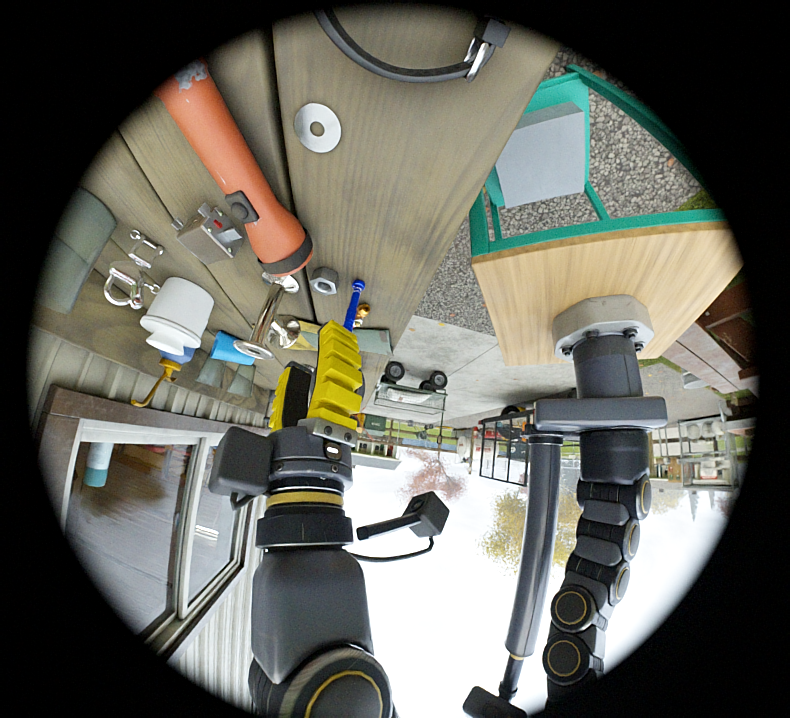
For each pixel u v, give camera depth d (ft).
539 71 0.210
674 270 0.607
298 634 0.171
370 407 23.324
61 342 0.753
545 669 0.449
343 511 0.325
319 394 0.377
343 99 0.306
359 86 0.283
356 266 0.784
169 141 0.338
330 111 0.324
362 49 0.210
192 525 2.335
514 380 9.705
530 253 0.787
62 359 0.774
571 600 0.587
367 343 1.328
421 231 0.605
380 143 0.388
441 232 0.597
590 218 2.573
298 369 0.579
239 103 0.294
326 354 0.428
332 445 0.351
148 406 1.564
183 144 0.354
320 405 0.377
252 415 3.962
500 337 1.444
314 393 0.396
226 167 0.347
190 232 0.534
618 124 1.388
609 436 0.786
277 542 0.241
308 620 0.187
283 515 0.263
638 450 0.703
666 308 0.799
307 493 0.298
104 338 0.980
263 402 4.136
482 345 7.141
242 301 1.097
